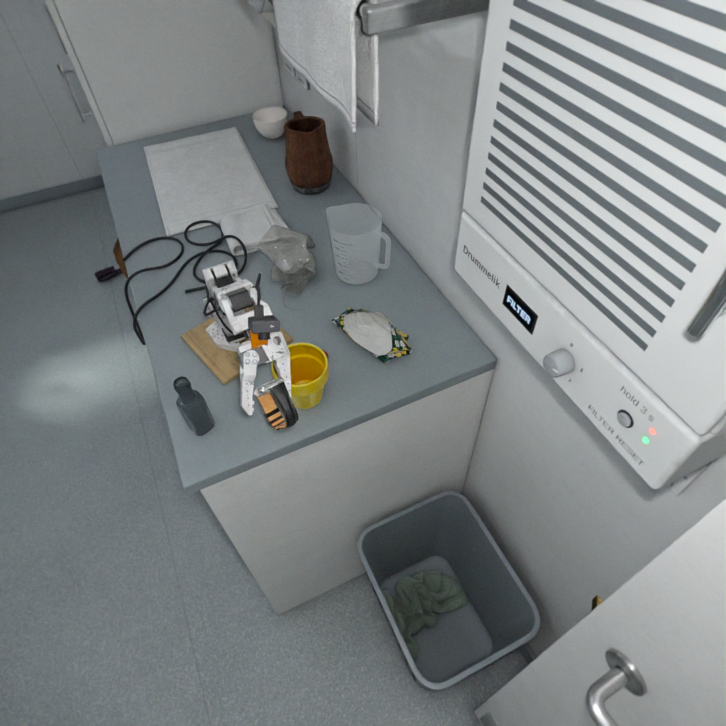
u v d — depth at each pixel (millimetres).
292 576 1405
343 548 1421
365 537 1337
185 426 966
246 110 1769
